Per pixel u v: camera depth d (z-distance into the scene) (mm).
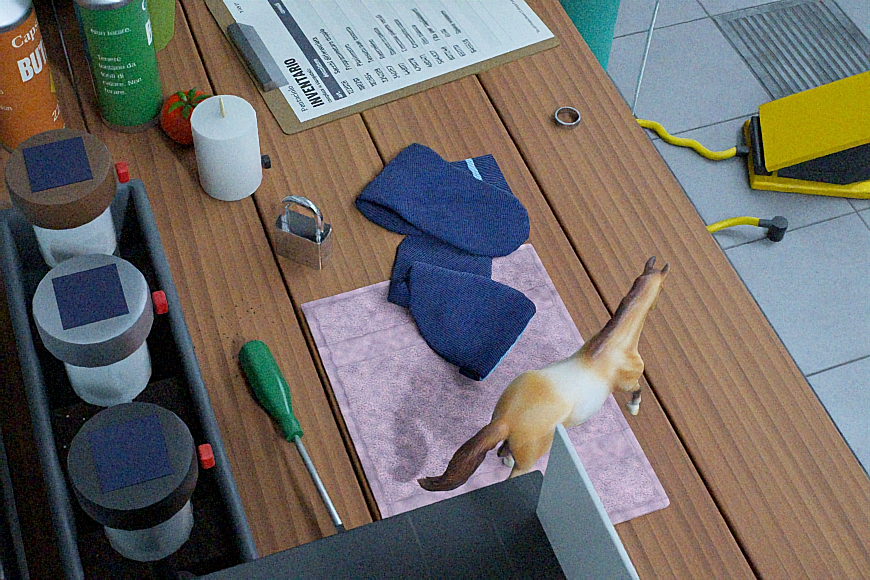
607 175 1199
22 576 963
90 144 784
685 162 2428
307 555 523
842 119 2312
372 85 1258
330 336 1064
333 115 1230
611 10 1452
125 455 647
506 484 548
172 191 1164
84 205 763
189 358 943
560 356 1061
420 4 1338
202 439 959
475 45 1301
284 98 1242
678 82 2568
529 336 1072
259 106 1238
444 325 1061
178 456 650
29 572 926
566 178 1194
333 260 1121
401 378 1041
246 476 983
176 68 1267
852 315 2212
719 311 1103
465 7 1338
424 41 1302
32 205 755
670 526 971
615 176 1198
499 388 1038
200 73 1264
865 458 2031
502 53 1295
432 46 1298
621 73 2578
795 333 2183
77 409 922
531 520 538
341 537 529
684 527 971
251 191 1160
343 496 976
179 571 841
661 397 1045
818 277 2263
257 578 516
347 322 1074
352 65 1275
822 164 2344
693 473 1001
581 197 1180
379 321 1076
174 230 1135
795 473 1004
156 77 1181
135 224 1085
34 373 929
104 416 662
